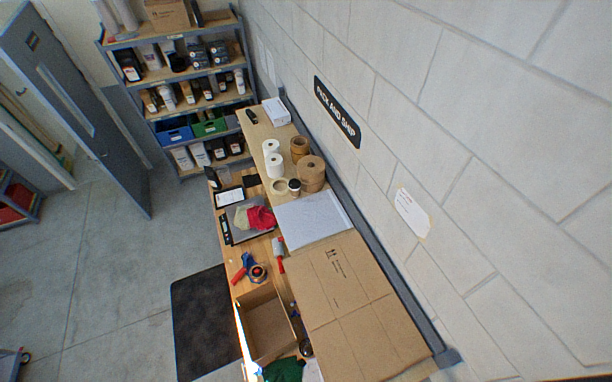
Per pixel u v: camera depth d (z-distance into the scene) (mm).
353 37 910
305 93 1574
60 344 2352
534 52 427
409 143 797
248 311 1636
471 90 552
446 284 835
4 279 2750
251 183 2300
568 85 399
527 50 436
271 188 1441
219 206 2154
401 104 777
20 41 1865
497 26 468
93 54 2588
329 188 1461
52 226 3153
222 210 2139
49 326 2449
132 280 2704
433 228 811
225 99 2961
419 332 969
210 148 3660
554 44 400
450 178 683
